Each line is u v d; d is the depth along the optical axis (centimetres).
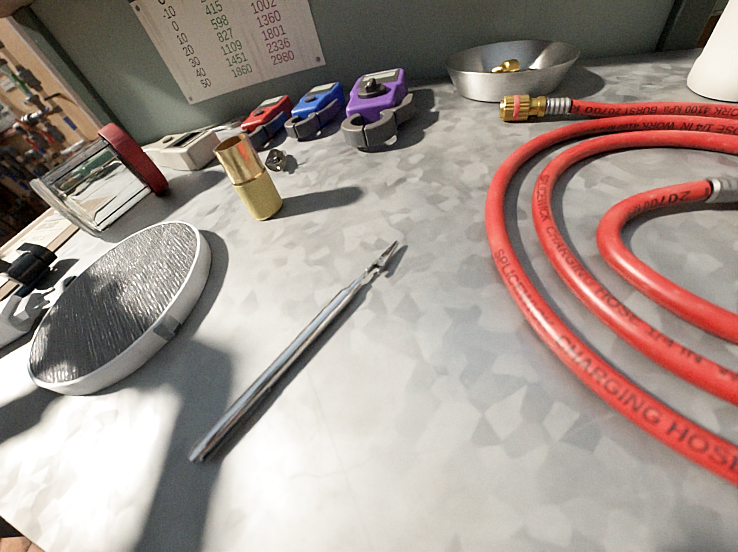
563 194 17.7
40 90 178.6
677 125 18.8
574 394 10.4
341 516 9.6
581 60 33.2
